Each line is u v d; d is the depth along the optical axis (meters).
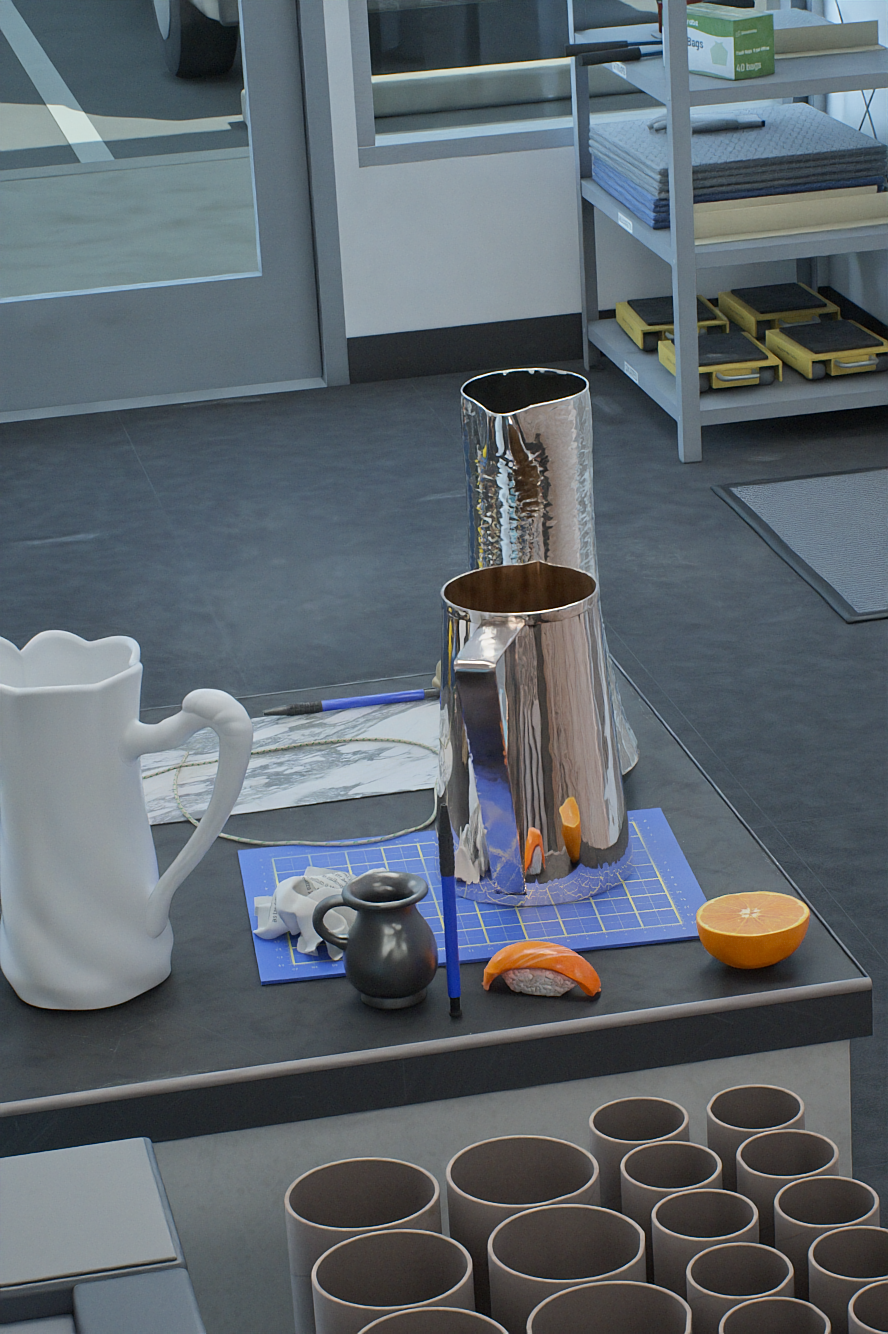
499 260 7.072
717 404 6.411
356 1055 2.076
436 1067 2.090
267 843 2.395
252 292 7.023
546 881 2.260
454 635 2.242
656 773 2.484
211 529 6.186
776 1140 1.822
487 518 2.366
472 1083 2.099
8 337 6.947
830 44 6.484
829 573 5.726
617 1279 1.692
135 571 5.978
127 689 2.107
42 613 5.789
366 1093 2.086
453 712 2.258
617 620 5.583
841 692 5.208
